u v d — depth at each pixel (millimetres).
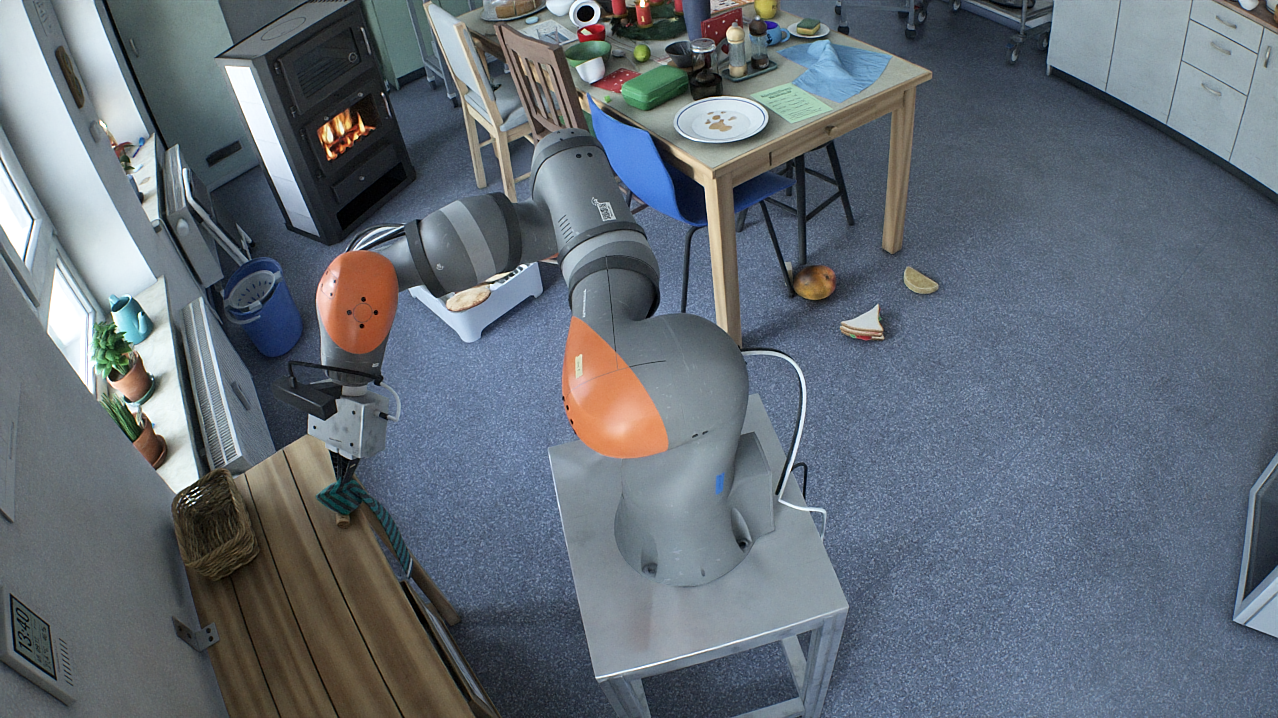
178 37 3119
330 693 985
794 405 2292
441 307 2590
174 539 1221
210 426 1745
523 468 2242
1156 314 2360
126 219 1975
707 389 944
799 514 1260
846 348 2426
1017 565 1823
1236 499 1803
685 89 2190
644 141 1966
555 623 1885
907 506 2002
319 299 1081
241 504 1188
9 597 535
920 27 4130
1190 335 2270
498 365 2547
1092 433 2067
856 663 1716
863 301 2564
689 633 1135
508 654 1833
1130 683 1523
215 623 1073
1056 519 1894
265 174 3100
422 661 1018
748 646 1147
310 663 1021
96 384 1697
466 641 1866
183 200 2639
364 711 964
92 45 2572
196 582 1131
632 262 1060
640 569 1206
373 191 3446
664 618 1158
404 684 993
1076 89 3520
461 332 2607
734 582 1188
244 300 2631
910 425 2187
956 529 1929
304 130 2800
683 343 947
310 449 1322
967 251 2687
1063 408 2147
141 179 2701
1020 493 1972
